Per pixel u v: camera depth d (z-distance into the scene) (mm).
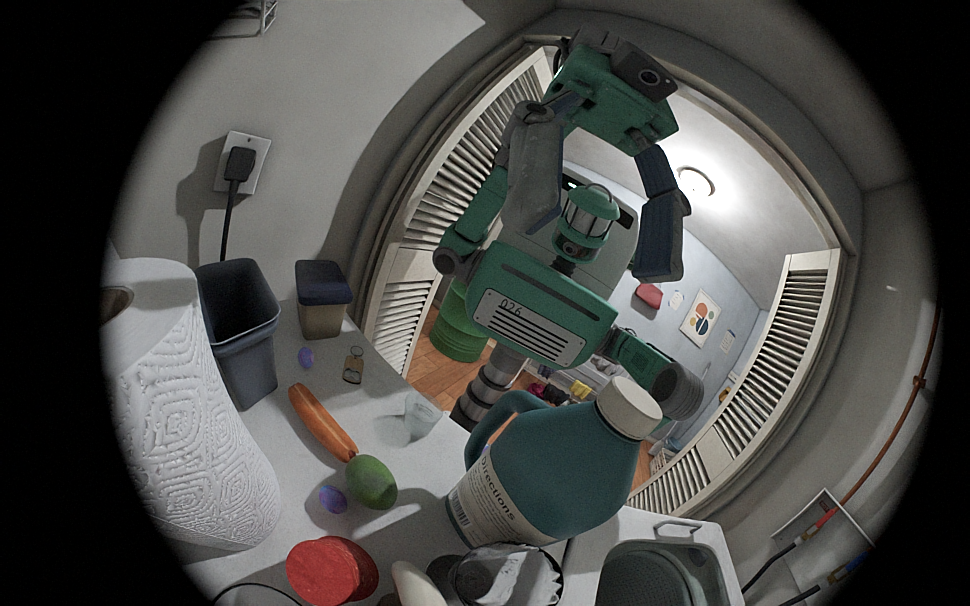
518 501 123
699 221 1544
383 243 575
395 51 139
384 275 599
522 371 2660
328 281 312
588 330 611
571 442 124
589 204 438
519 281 581
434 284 905
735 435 448
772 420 285
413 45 150
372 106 250
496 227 2749
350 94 169
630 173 1688
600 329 613
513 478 133
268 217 194
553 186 55
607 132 90
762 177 429
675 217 74
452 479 255
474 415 756
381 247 577
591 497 99
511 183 65
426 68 251
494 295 592
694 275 1993
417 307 880
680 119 585
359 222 511
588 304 590
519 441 143
